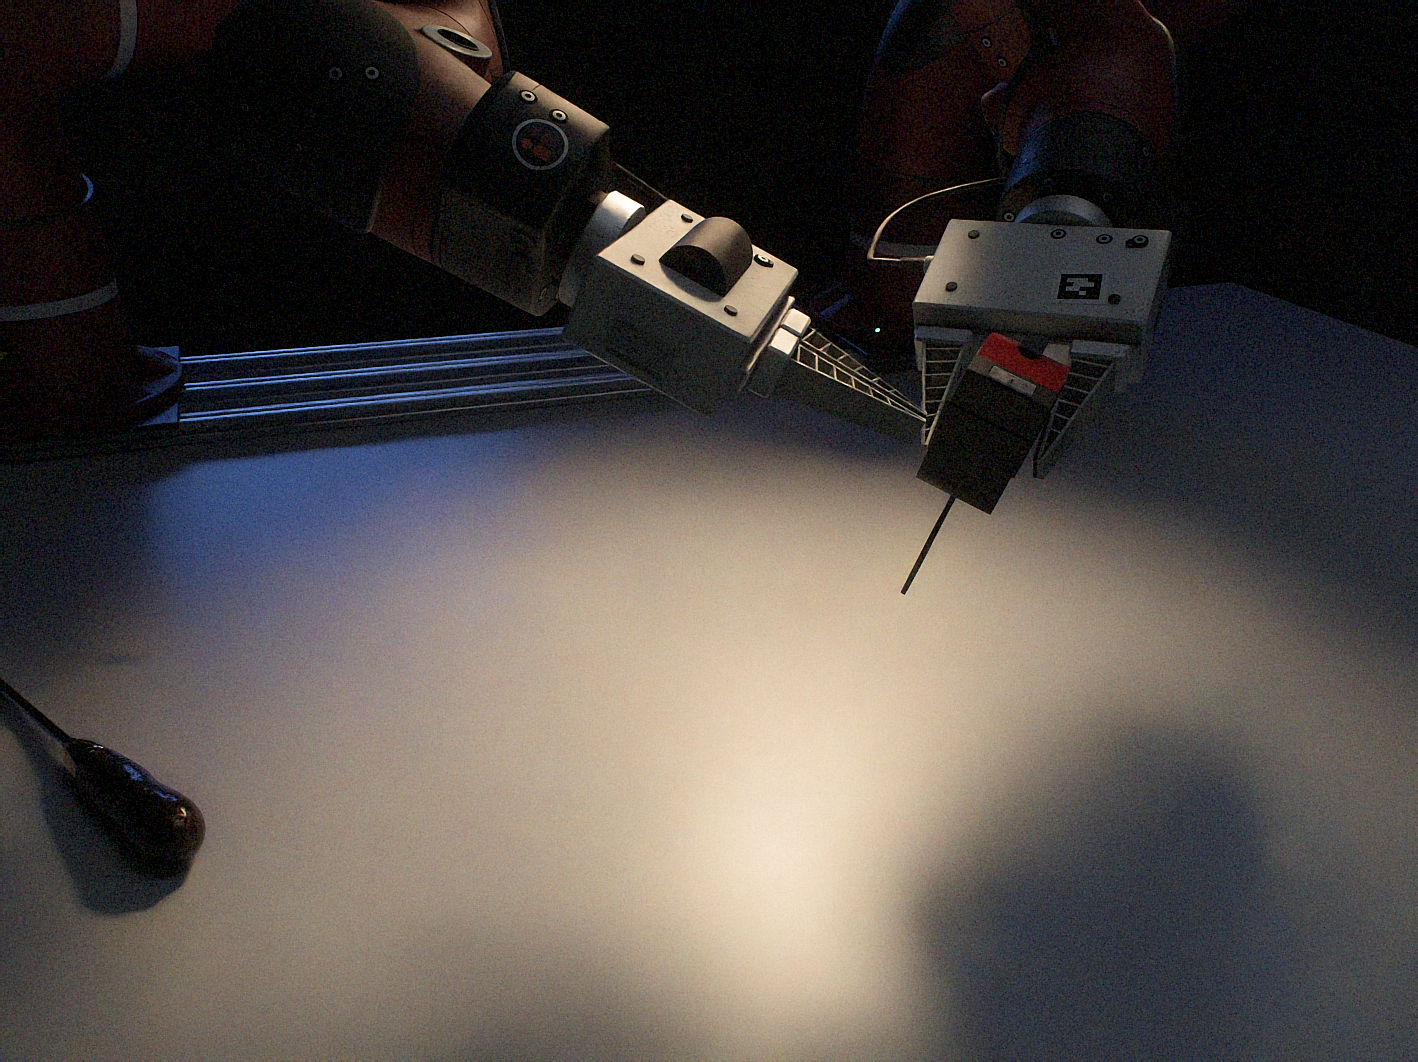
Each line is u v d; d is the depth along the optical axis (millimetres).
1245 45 2451
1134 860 575
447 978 498
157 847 535
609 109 2898
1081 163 640
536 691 683
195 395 1034
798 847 574
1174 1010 496
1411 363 1267
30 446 938
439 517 876
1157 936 532
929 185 1141
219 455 962
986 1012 491
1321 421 1107
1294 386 1192
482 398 1052
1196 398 1153
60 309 922
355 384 1084
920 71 1068
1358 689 713
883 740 652
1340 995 507
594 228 525
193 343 2783
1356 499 955
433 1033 474
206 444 980
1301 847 587
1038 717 676
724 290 517
